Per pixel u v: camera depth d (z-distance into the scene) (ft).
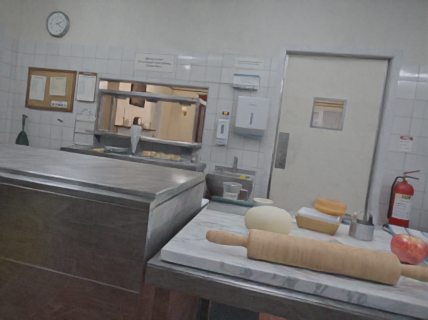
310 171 8.863
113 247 1.955
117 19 9.927
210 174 8.137
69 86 10.356
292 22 8.702
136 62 9.802
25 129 10.834
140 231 1.909
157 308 1.974
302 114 8.874
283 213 2.524
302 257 1.816
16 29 10.682
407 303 1.610
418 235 3.332
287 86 8.950
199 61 9.345
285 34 8.754
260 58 8.918
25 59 10.763
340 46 8.432
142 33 9.743
